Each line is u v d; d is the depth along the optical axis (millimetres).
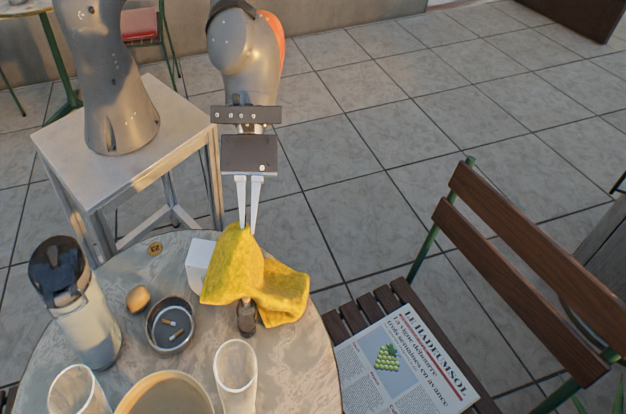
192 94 2659
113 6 886
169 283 792
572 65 2699
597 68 2657
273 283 770
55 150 1105
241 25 643
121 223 1883
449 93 2527
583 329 1409
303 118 2409
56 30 2668
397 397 879
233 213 1894
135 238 1651
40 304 1598
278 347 692
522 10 3358
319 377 654
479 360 1368
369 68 2792
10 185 2106
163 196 1996
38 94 2746
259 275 739
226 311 744
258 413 620
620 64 2681
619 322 619
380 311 1030
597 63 2704
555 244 698
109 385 660
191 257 713
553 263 702
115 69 964
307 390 641
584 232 1724
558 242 1694
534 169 2010
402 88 2593
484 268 840
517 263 1630
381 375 913
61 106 2627
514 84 2566
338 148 2196
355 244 1735
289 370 664
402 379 905
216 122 617
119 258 841
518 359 1366
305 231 1798
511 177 1978
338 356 948
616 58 2738
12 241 1834
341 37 3151
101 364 657
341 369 926
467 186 851
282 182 2026
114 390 654
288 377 656
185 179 2076
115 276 810
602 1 2802
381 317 1018
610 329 632
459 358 938
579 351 682
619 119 2265
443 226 931
